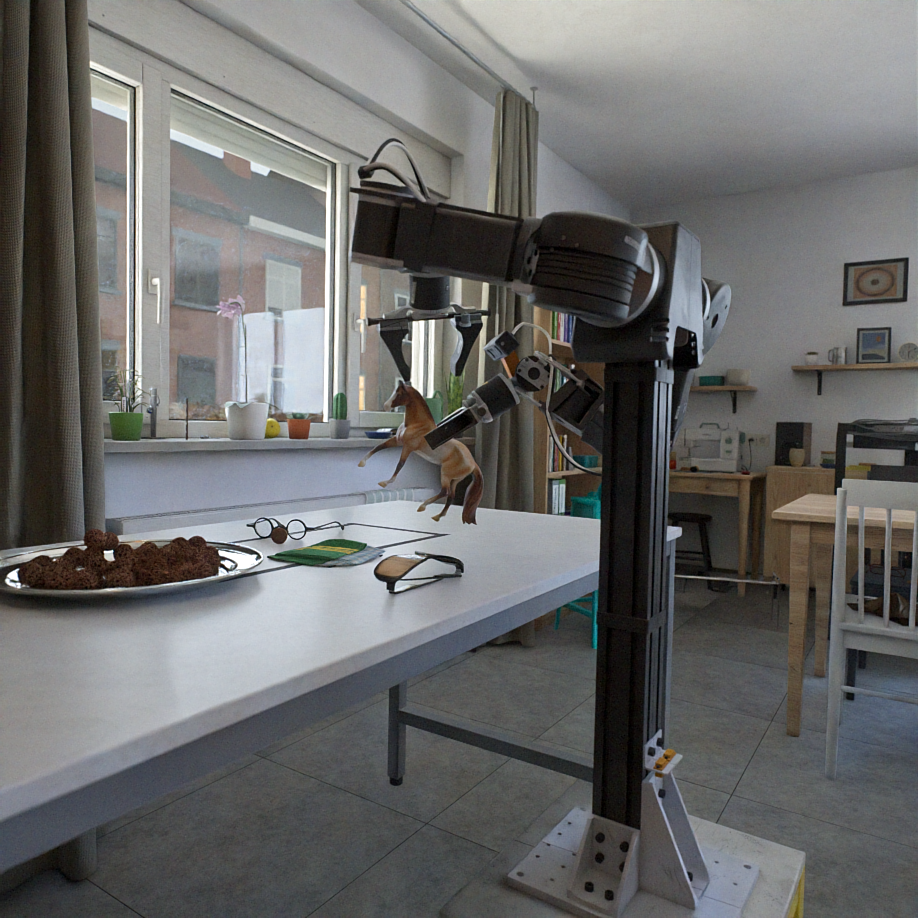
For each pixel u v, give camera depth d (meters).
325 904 1.488
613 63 3.078
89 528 1.606
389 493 2.769
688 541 4.967
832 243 4.439
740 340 4.750
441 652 0.809
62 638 0.695
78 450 1.502
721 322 0.958
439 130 3.149
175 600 0.849
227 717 0.546
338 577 0.993
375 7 2.701
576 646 3.275
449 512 1.754
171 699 0.549
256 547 1.214
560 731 2.358
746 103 3.428
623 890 0.775
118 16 1.980
